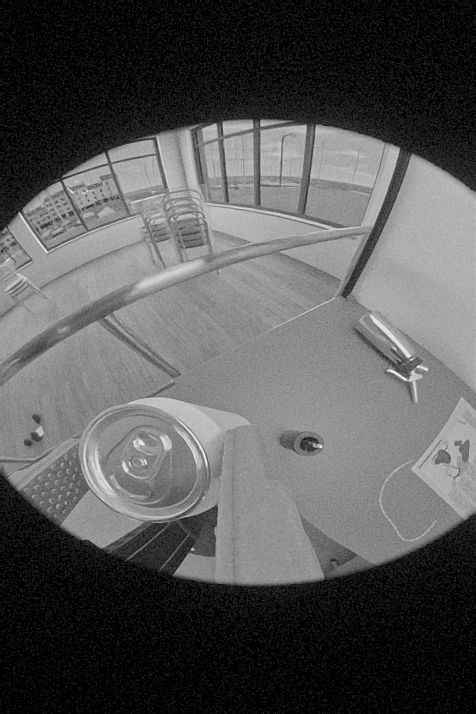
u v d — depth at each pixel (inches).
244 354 17.70
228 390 15.64
